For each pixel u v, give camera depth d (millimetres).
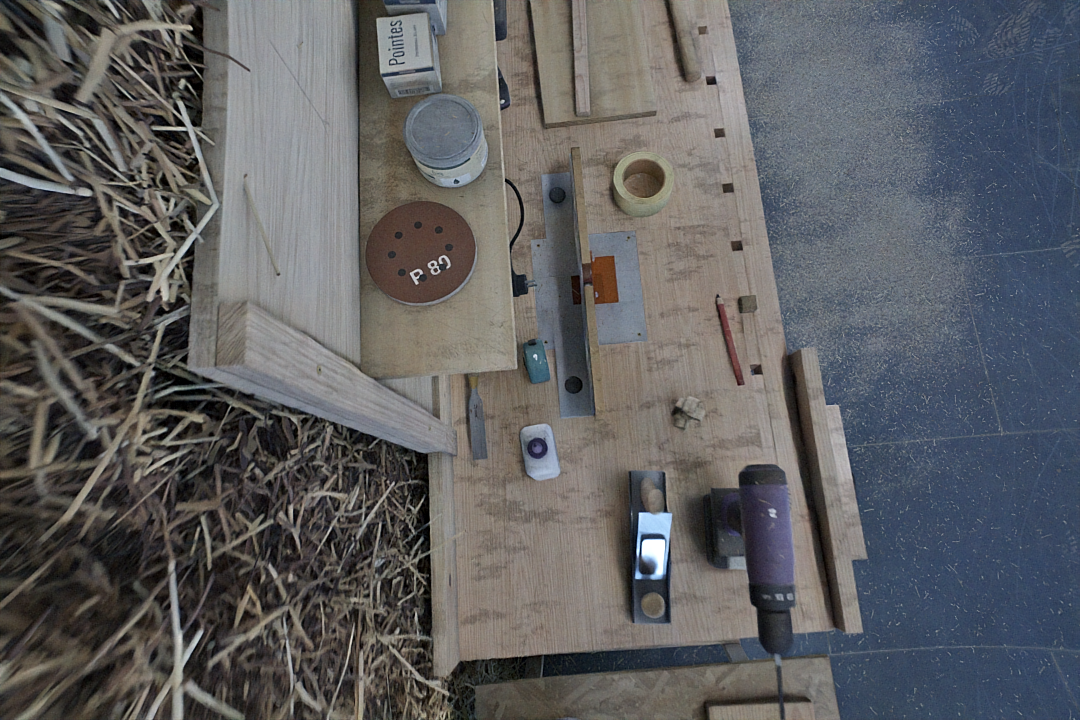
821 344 1986
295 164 539
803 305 2017
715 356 1082
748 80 2217
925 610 1795
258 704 461
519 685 1088
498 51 1237
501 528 1022
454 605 970
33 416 334
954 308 2003
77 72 319
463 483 1041
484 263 681
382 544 787
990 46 2219
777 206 2100
